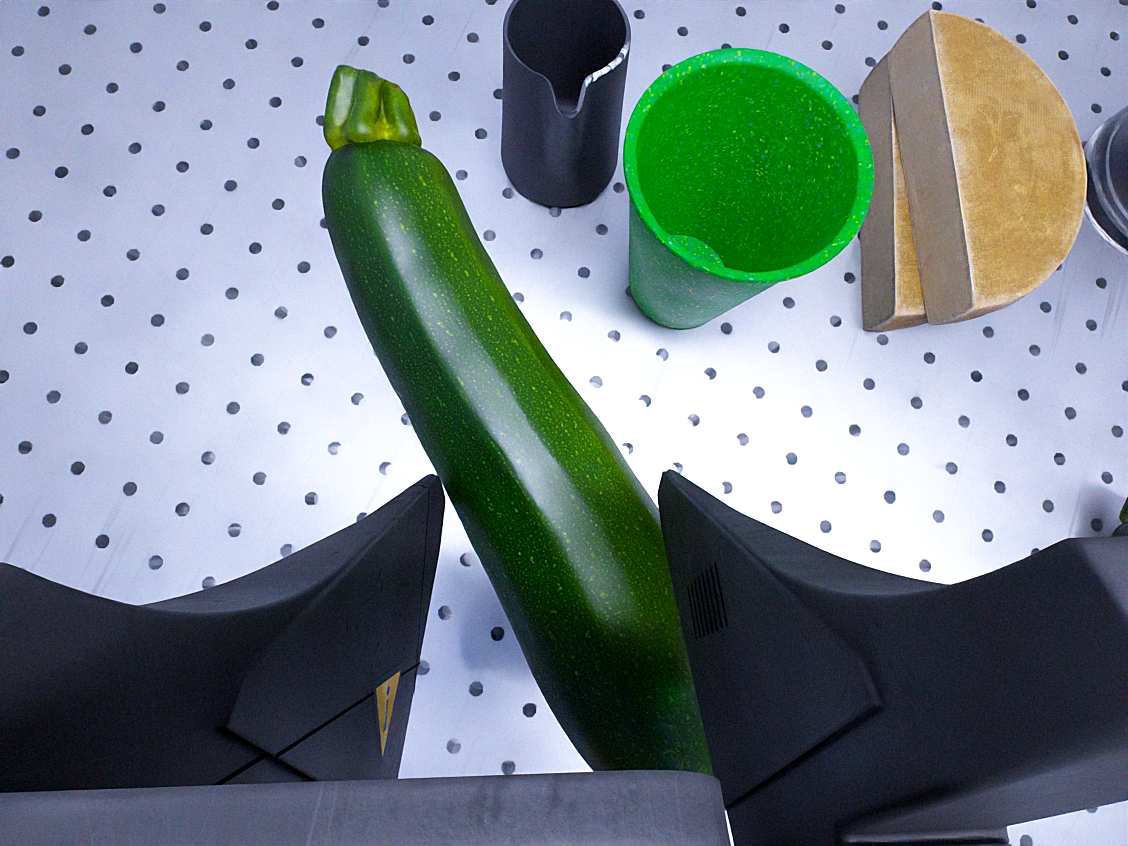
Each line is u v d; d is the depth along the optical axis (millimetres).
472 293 141
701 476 287
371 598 96
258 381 282
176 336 283
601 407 290
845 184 209
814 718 71
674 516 134
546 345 293
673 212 281
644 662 136
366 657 94
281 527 272
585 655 138
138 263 288
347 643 86
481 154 307
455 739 273
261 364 283
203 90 304
